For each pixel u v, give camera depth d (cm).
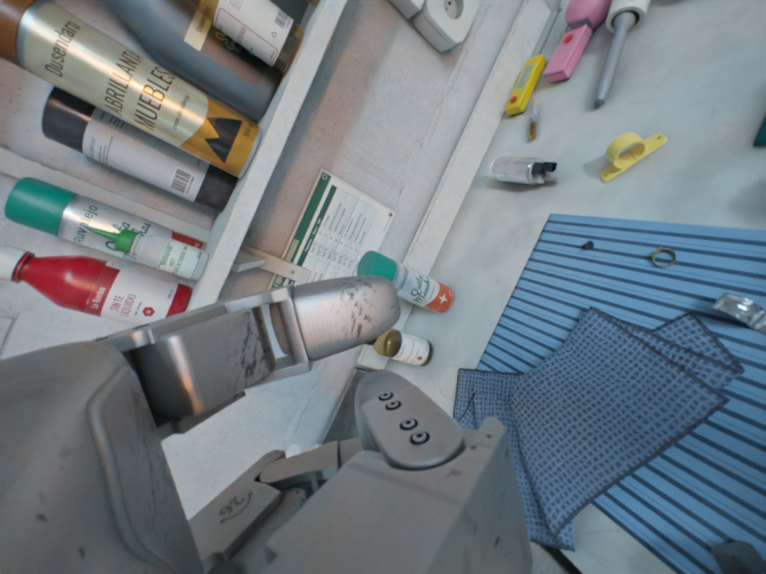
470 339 51.9
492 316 50.1
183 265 32.7
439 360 55.5
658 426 30.0
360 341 10.2
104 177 40.7
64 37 25.0
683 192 35.9
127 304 32.1
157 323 8.3
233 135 31.5
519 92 59.1
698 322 31.1
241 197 31.9
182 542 5.9
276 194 50.4
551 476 34.2
